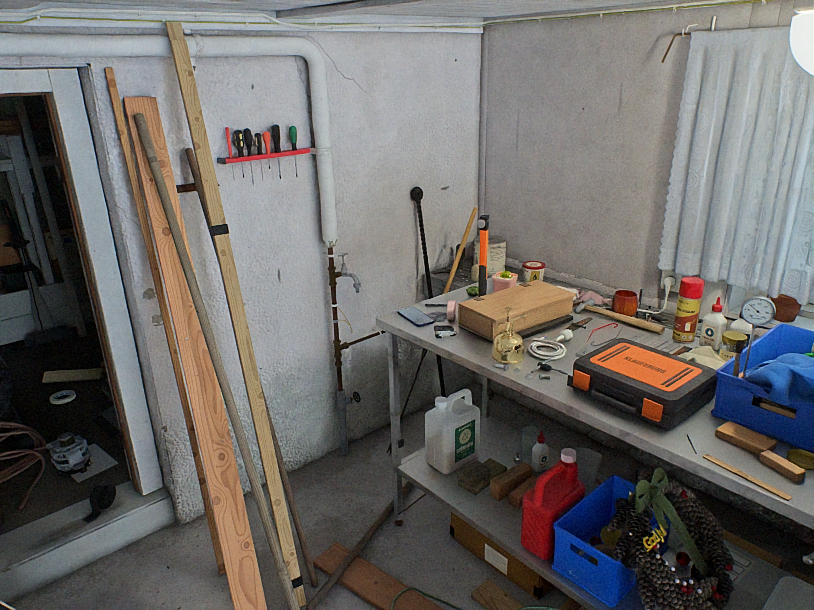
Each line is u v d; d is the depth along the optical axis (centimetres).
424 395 330.7
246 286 242.2
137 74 196.7
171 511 251.3
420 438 304.8
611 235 264.2
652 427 149.8
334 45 239.9
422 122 279.4
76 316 391.3
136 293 214.9
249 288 243.3
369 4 181.2
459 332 204.1
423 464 238.2
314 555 234.6
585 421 157.4
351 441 303.7
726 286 231.3
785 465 131.8
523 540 195.5
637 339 196.0
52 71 190.4
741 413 148.4
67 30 181.7
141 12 189.7
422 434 308.0
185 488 248.8
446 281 292.9
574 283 285.9
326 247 262.4
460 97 290.8
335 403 289.6
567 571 184.1
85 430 294.4
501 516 210.4
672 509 176.1
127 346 227.9
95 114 194.6
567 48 257.4
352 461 288.6
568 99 263.0
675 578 162.7
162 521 249.9
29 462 270.5
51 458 266.2
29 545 225.2
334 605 213.0
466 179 308.0
